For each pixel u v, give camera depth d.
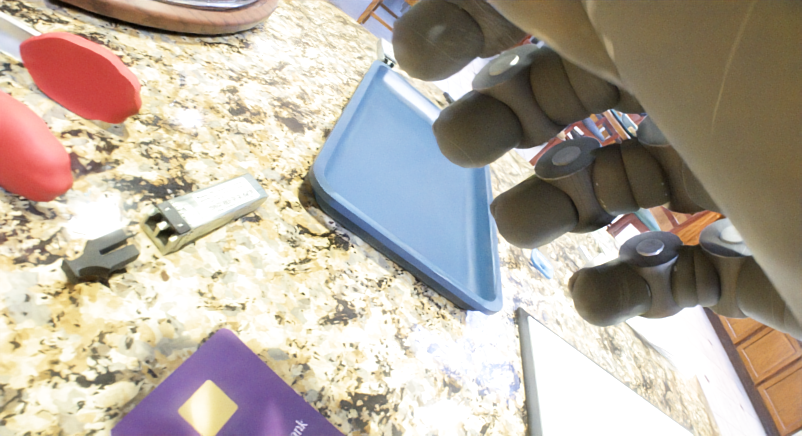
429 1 0.080
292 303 0.178
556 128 0.094
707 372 3.605
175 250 0.156
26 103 0.146
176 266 0.153
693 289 0.086
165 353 0.130
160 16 0.212
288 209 0.213
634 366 0.372
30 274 0.115
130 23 0.217
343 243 0.224
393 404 0.178
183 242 0.157
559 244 0.435
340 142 0.267
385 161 0.300
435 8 0.079
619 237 4.334
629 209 0.093
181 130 0.196
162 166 0.176
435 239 0.278
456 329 0.239
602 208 0.096
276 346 0.160
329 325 0.184
